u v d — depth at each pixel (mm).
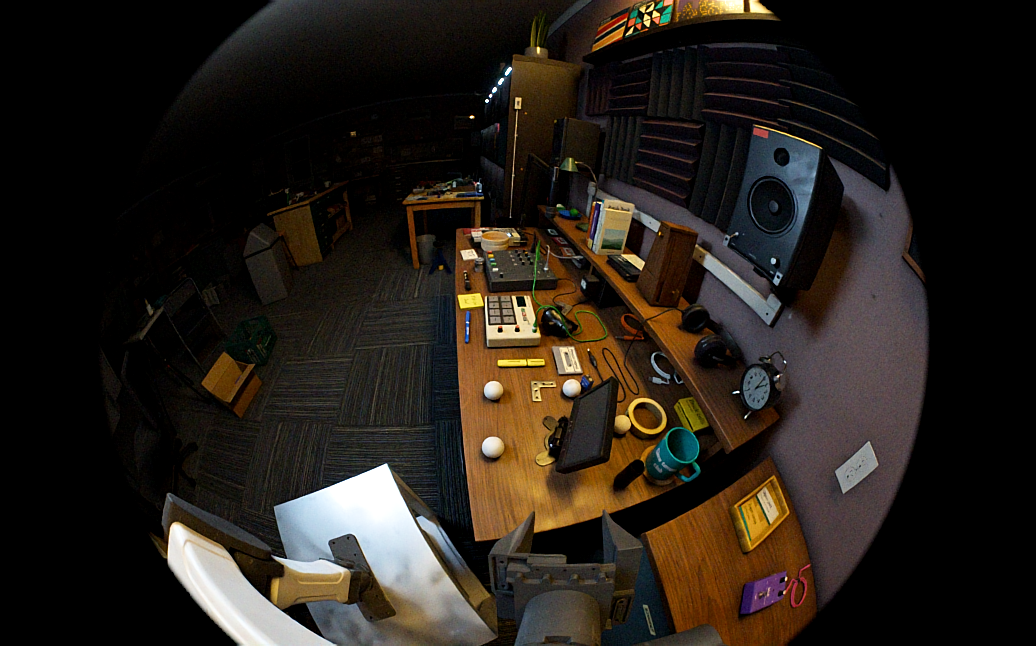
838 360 240
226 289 2109
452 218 3972
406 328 1889
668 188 688
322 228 2642
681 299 731
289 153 3598
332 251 3015
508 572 143
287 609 293
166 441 610
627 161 864
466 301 875
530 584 133
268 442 1035
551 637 81
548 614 103
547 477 466
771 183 229
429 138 4401
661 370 696
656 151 686
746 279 500
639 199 896
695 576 239
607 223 839
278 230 2293
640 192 879
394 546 379
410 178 4517
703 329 619
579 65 916
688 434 436
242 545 73
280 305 2046
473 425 547
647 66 536
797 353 359
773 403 339
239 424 1048
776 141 179
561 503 425
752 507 307
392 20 724
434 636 237
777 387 319
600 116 989
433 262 2484
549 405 598
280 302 2086
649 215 847
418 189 2347
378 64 1566
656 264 635
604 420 414
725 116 360
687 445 439
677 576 249
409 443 1223
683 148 567
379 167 4559
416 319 1975
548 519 401
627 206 827
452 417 1368
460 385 627
